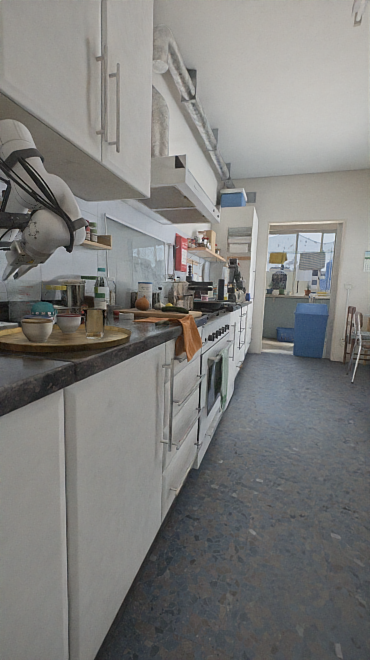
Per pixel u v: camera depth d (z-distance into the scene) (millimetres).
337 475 1672
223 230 4017
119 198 1392
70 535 569
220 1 1800
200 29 1999
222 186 4650
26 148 642
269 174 4435
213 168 3993
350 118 2952
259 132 3271
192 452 1450
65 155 948
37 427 461
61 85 789
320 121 3022
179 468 1248
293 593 1009
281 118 2993
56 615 538
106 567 704
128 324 1039
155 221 2276
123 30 1053
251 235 3908
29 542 462
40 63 719
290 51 2156
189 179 1483
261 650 846
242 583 1037
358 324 3444
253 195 4599
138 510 863
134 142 1185
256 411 2522
